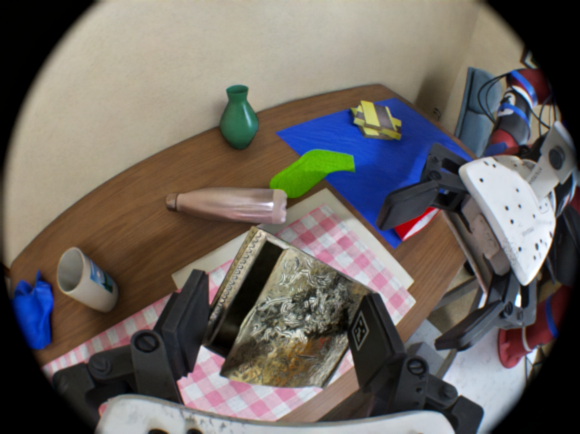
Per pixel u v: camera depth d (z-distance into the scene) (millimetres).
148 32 343
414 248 507
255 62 613
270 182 574
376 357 80
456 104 1795
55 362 235
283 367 95
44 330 255
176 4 324
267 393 324
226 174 580
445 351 813
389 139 724
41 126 275
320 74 801
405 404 51
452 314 1130
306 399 322
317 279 100
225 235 487
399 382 61
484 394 301
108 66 337
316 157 632
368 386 81
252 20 485
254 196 458
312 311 100
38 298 282
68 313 324
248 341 86
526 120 249
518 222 102
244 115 544
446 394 55
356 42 750
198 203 454
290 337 95
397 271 472
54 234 422
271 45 591
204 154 615
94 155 477
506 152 232
